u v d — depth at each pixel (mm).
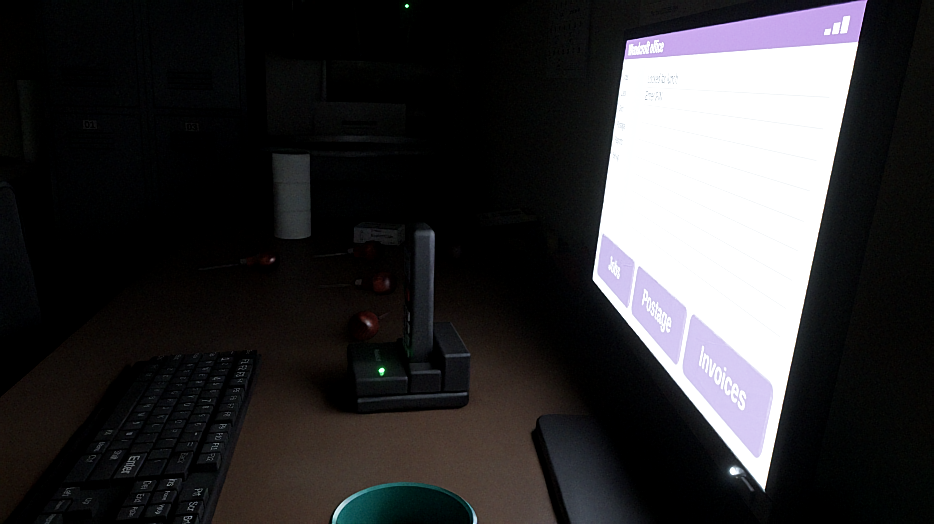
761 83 475
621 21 1184
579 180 1421
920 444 540
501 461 700
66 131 2396
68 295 2520
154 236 2505
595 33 1320
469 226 1792
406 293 807
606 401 838
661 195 650
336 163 2152
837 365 397
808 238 403
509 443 735
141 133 2427
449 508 460
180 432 690
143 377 815
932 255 528
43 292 2954
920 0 356
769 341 436
